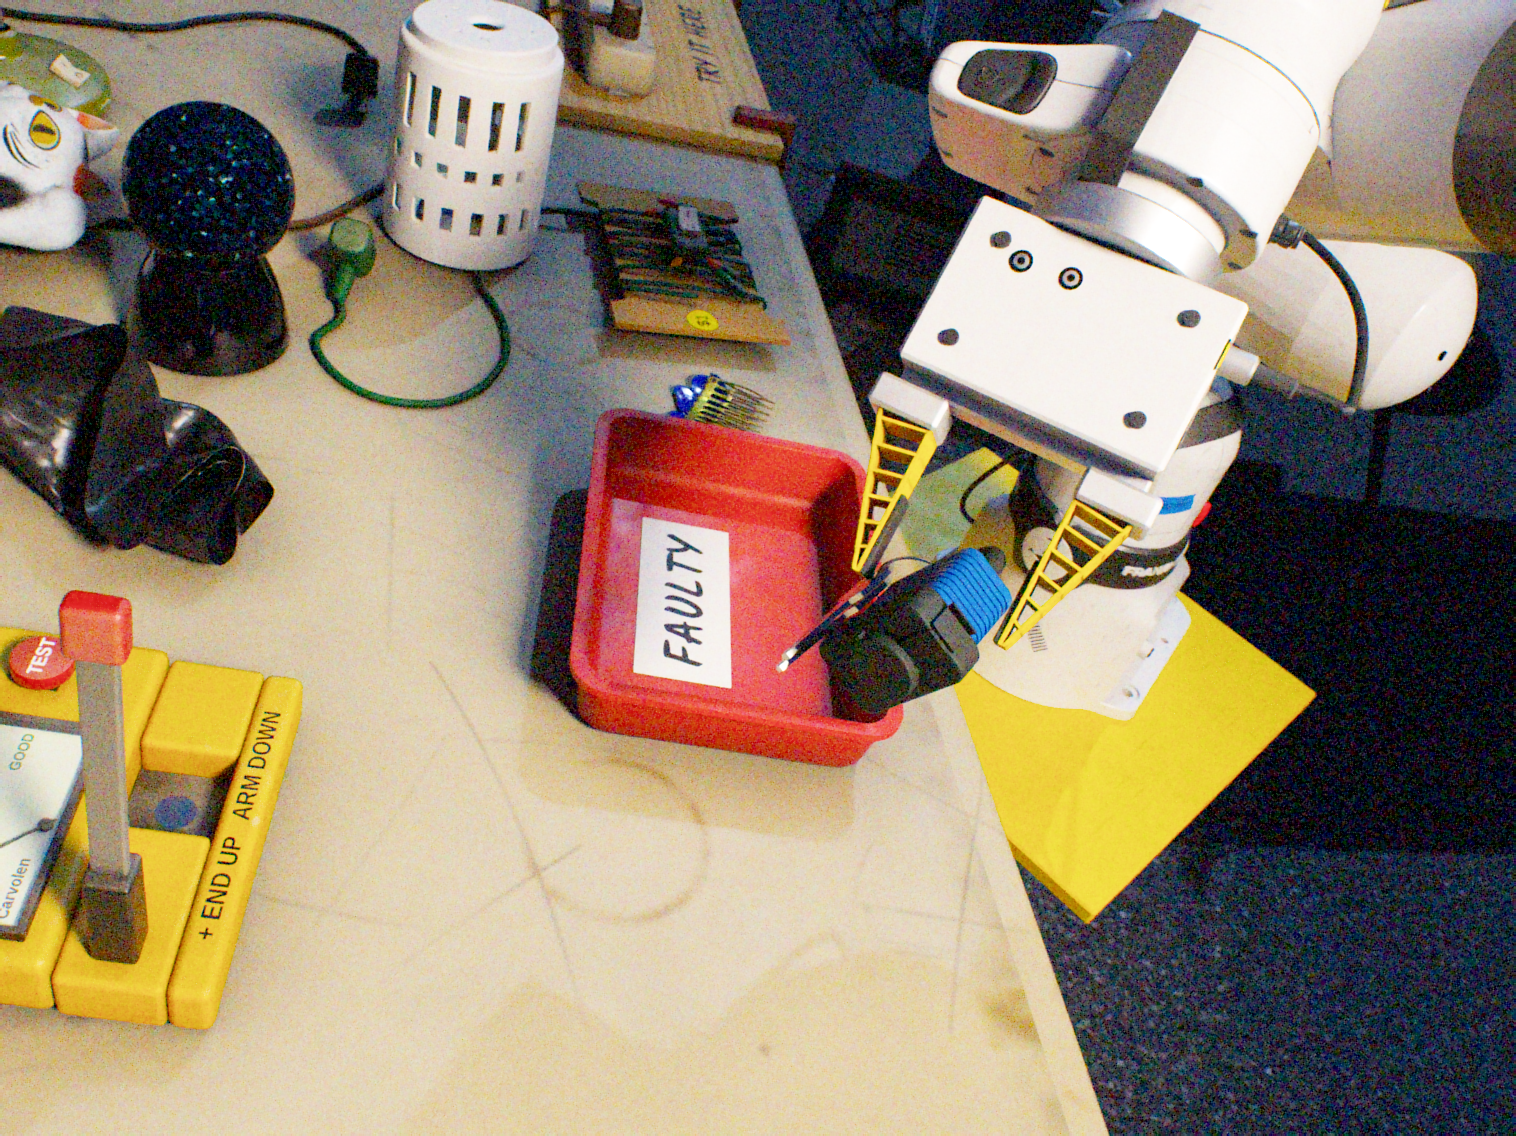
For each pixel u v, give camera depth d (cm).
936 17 365.2
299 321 78.0
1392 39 45.9
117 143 87.7
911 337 44.9
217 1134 42.9
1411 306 66.1
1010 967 56.4
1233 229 43.9
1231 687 97.7
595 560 62.9
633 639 64.8
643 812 57.4
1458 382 302.6
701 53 123.6
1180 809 86.6
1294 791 181.4
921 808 61.8
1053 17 221.3
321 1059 45.8
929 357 44.6
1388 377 68.1
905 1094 50.6
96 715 36.9
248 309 71.2
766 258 99.5
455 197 82.7
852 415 86.1
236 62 101.1
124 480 61.4
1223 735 93.3
